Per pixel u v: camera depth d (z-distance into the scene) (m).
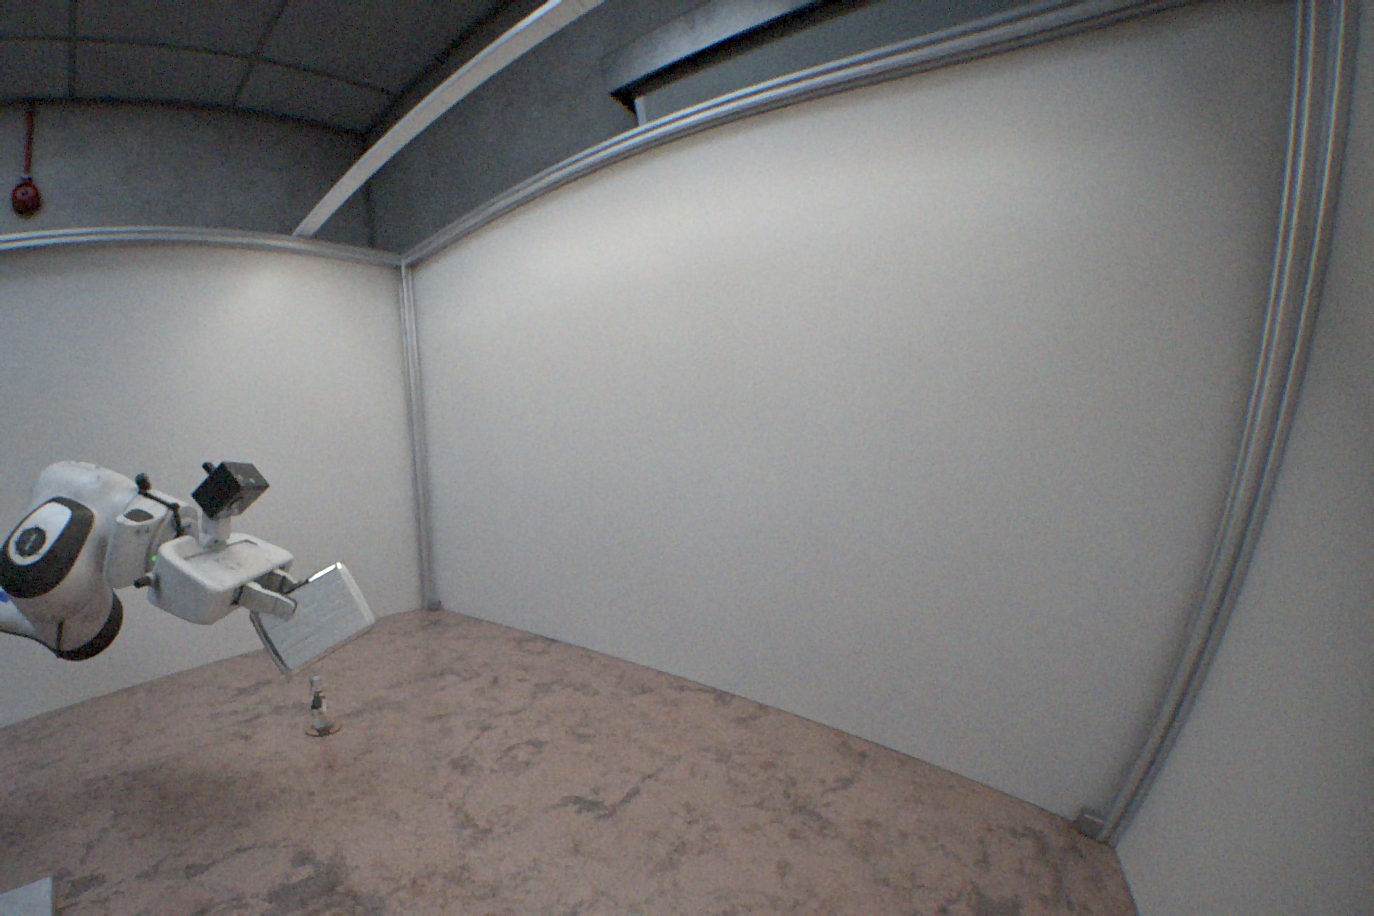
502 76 0.771
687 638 0.766
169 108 0.901
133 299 0.702
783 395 0.502
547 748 0.624
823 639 0.568
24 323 0.601
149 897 0.412
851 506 0.481
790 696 0.634
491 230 0.761
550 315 0.753
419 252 0.902
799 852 0.387
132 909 0.397
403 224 1.358
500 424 0.955
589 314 0.691
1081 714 0.267
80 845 0.482
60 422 0.715
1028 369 0.225
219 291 0.790
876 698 0.518
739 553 0.644
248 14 0.587
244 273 0.801
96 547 0.396
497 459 0.997
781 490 0.557
